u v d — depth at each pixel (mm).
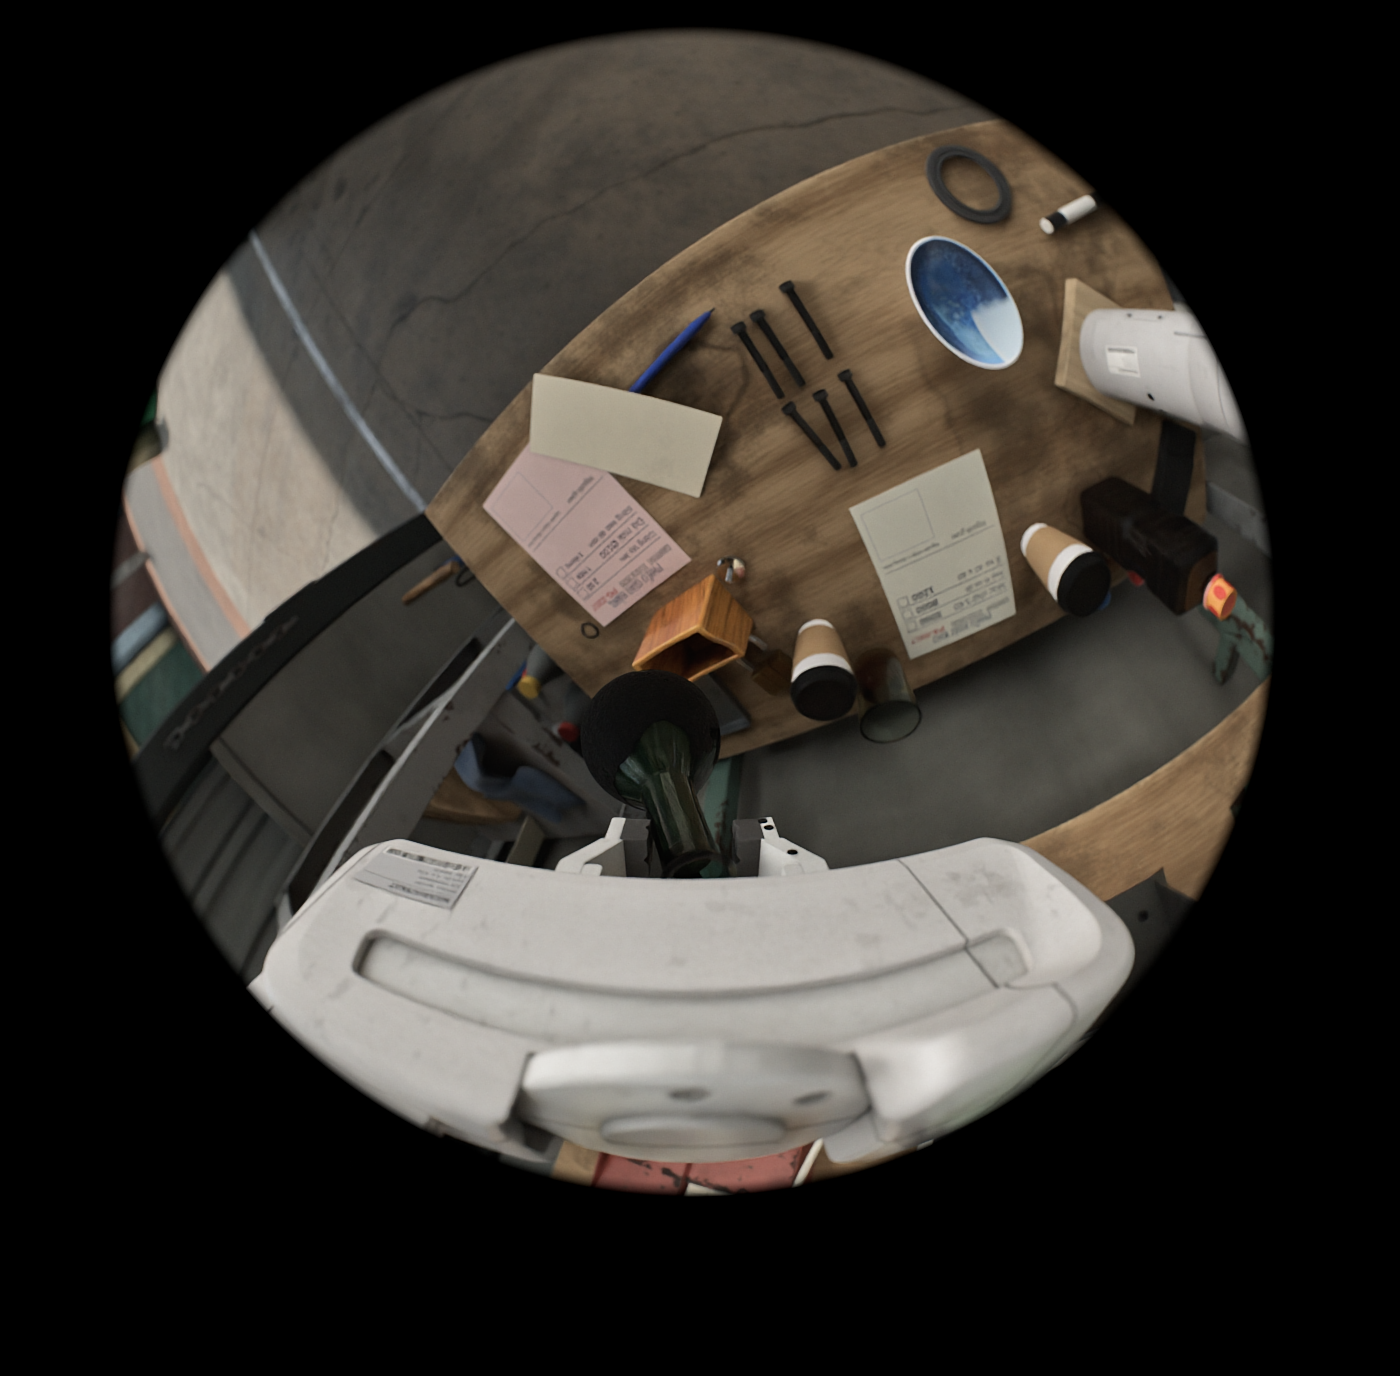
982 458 309
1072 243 155
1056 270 182
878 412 312
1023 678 493
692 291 281
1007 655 544
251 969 238
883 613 422
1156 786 173
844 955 60
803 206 220
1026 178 132
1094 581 245
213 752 374
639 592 459
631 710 189
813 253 245
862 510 364
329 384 1084
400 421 1162
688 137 579
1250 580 201
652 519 408
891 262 233
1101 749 325
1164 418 207
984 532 347
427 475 1274
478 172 638
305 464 1318
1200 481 216
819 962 59
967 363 266
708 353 311
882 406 308
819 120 488
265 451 1303
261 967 263
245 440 1276
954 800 442
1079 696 398
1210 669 231
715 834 518
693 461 363
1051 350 230
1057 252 169
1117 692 351
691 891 85
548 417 355
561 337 966
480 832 787
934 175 166
